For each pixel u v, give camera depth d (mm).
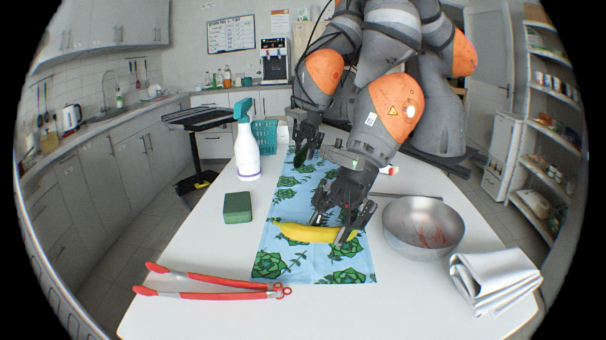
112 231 1360
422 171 758
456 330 245
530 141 1466
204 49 2696
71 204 970
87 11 968
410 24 417
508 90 1743
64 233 860
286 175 767
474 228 461
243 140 697
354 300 341
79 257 956
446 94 741
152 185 1952
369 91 472
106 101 1825
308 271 407
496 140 1730
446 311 285
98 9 1101
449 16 3811
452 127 752
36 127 882
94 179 1218
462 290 270
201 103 2436
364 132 455
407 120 448
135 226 1641
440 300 309
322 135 803
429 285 345
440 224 454
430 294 326
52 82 1005
